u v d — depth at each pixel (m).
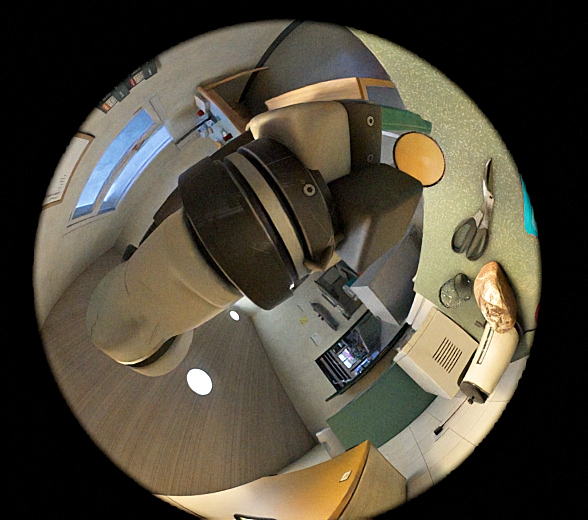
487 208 0.078
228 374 2.065
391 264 1.051
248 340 3.547
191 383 1.332
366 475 0.096
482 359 0.103
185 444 0.603
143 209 1.534
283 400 2.478
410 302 1.000
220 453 0.755
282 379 3.052
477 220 0.115
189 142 1.342
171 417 0.773
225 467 0.602
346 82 0.132
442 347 0.355
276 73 0.534
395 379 0.716
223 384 1.797
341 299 3.485
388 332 4.385
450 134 0.063
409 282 1.018
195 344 2.004
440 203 0.191
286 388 2.862
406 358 0.468
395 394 0.650
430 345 0.397
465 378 0.130
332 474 0.146
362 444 0.254
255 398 2.020
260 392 2.247
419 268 0.394
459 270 0.231
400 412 0.543
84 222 0.421
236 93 0.839
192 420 0.934
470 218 0.130
